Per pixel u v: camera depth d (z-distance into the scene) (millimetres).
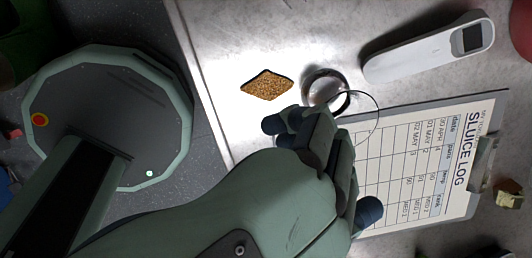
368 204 155
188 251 86
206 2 312
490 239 564
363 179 443
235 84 355
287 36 340
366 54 364
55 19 1077
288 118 159
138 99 1013
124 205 1480
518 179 504
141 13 1128
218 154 1438
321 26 341
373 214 153
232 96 361
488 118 431
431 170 457
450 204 496
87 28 1121
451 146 442
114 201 1461
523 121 450
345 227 115
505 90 416
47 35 1021
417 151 436
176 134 1089
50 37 1033
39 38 975
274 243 96
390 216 486
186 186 1488
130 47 1072
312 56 355
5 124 1224
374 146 420
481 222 537
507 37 385
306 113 145
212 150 1423
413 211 489
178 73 1140
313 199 103
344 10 338
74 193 842
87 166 945
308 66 359
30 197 752
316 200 104
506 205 476
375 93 389
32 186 780
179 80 1149
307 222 102
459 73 396
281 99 372
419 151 437
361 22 347
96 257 83
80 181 885
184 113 1063
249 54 342
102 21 1119
